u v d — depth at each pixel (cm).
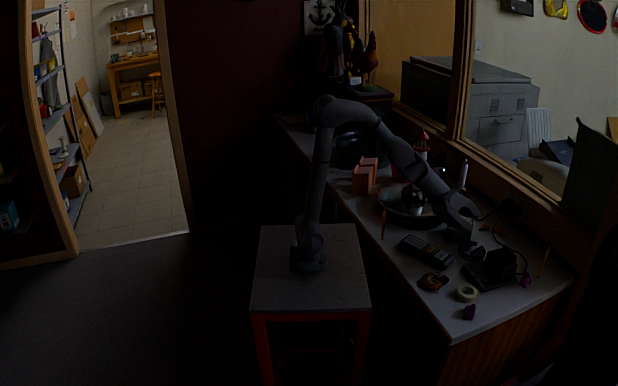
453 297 96.9
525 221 119.4
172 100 215.1
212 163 244.3
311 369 168.1
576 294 97.6
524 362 119.0
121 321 192.5
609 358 47.5
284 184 245.6
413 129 180.2
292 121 219.4
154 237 261.6
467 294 95.0
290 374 165.9
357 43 187.4
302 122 218.1
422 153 122.8
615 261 51.6
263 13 208.0
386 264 113.2
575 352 54.5
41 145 199.1
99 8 484.7
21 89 176.9
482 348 96.4
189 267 233.6
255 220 273.7
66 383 150.5
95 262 237.1
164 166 366.0
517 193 121.3
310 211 101.5
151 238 260.6
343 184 153.3
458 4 130.6
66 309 197.0
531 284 98.0
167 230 269.5
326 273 107.5
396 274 107.8
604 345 48.3
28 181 205.7
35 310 192.7
